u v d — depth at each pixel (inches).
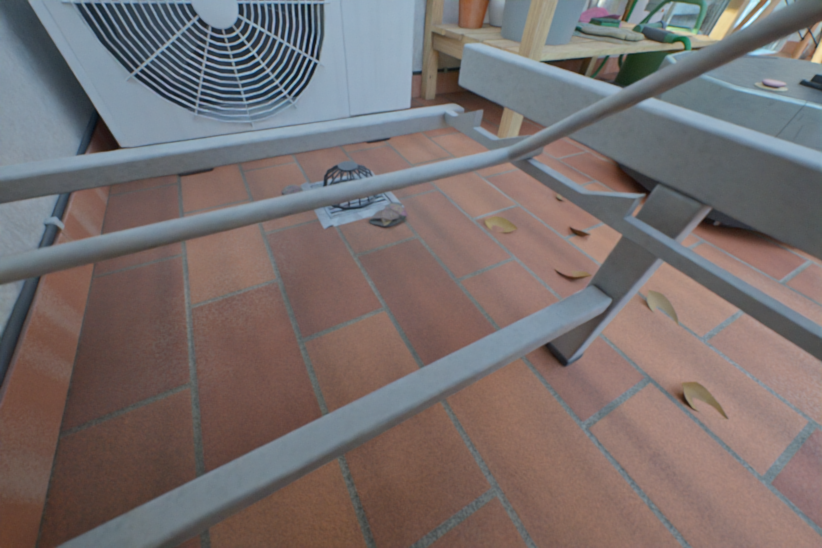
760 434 15.29
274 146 14.31
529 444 14.51
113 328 17.83
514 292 21.17
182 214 25.59
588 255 24.24
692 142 9.50
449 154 35.67
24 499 11.53
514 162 14.15
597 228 26.81
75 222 20.79
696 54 7.01
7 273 7.21
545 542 12.07
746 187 8.78
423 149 36.30
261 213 9.23
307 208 9.84
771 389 17.00
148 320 18.31
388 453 13.98
